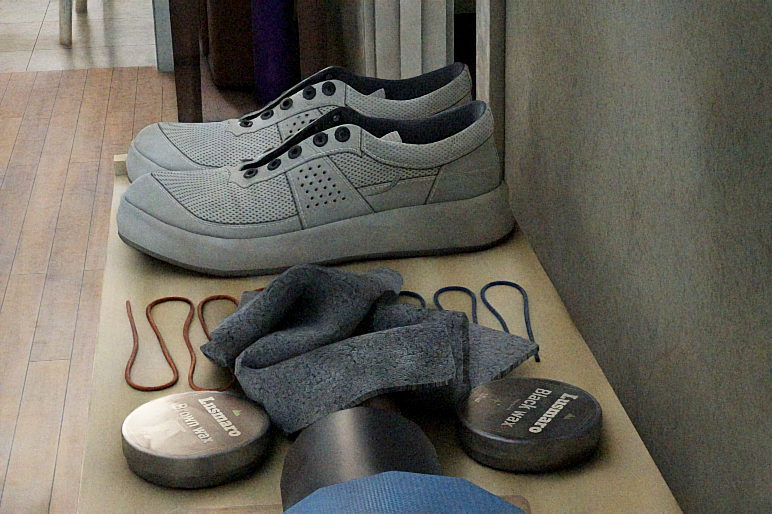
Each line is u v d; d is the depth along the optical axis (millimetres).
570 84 1097
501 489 799
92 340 2302
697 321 838
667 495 791
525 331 977
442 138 1132
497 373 902
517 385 864
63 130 3272
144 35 4024
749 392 762
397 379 828
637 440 844
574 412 833
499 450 810
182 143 1177
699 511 855
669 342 893
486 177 1097
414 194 1084
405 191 1082
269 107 1209
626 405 997
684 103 838
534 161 1234
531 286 1043
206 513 708
